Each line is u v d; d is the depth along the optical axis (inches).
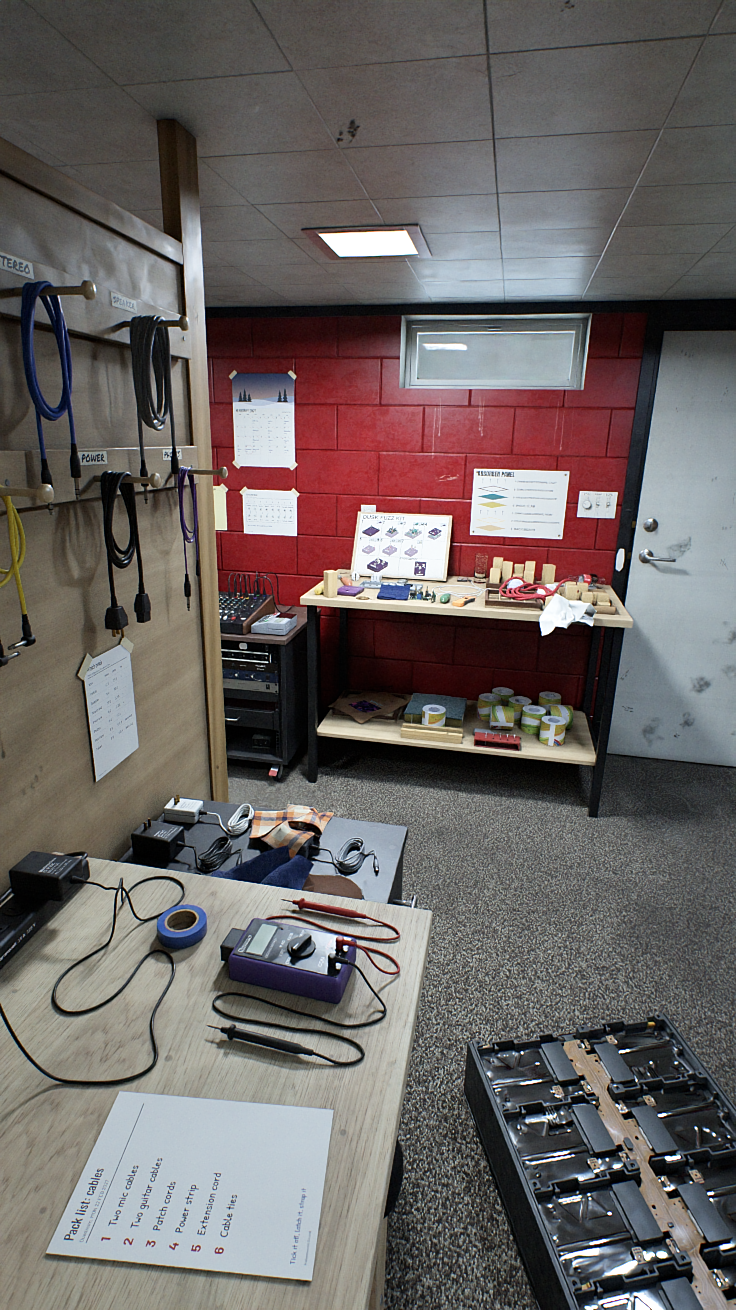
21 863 35.40
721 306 105.25
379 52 39.45
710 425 110.73
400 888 53.70
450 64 40.62
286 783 118.25
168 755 56.02
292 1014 30.19
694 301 105.79
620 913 87.49
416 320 120.66
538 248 79.29
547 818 109.07
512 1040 61.82
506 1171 52.78
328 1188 23.25
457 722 119.63
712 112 45.80
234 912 36.53
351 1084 26.99
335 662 137.34
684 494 114.63
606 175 57.05
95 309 40.23
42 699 39.74
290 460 126.76
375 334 117.12
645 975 77.42
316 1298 20.28
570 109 45.81
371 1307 40.38
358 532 125.09
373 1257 21.45
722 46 38.15
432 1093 62.96
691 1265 45.10
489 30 37.11
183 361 53.01
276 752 118.99
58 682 41.07
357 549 124.48
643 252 80.06
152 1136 24.81
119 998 30.84
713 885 93.43
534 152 52.83
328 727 118.54
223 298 112.90
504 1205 53.51
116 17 36.67
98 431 42.93
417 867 95.96
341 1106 26.10
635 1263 45.66
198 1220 22.20
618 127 48.26
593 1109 55.65
